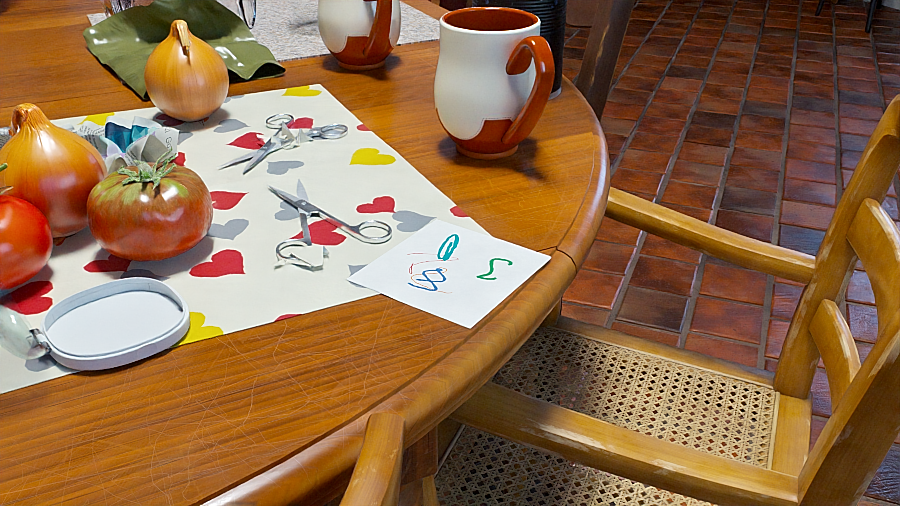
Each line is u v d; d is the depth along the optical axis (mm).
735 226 2286
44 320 518
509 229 650
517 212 675
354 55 973
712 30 4019
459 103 726
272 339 524
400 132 824
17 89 935
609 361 1016
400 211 673
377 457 384
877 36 3929
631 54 3673
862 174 830
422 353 511
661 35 3940
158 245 575
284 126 798
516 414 646
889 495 1436
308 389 481
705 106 3105
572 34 3958
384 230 646
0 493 412
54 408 467
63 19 1199
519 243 631
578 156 773
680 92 3240
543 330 1071
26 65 1012
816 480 584
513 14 760
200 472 424
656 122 2965
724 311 1927
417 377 494
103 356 489
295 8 1245
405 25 1162
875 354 537
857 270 2094
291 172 738
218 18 1066
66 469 426
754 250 914
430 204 684
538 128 834
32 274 563
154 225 567
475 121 728
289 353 511
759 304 1955
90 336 521
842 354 810
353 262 604
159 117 857
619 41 1024
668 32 3987
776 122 2961
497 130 732
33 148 589
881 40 3871
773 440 893
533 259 609
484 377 526
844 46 3782
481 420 650
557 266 611
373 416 412
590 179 733
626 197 974
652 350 1036
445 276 587
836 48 3765
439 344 519
